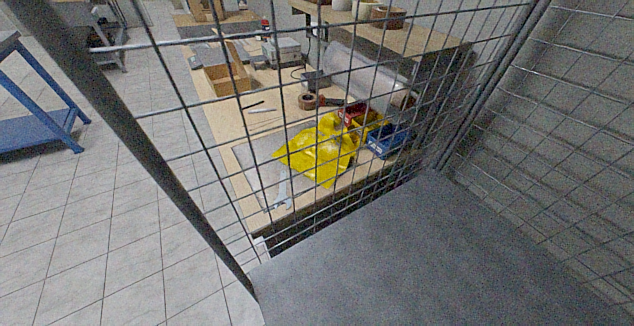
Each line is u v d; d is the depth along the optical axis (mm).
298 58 1450
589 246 562
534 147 538
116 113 186
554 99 523
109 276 1295
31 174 1816
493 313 495
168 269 1337
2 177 1781
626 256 510
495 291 528
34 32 137
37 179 1782
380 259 571
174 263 1363
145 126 2348
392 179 1022
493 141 673
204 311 1192
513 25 488
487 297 518
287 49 1372
